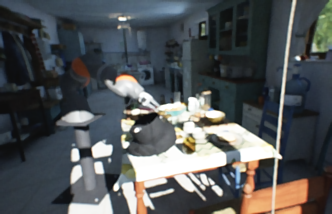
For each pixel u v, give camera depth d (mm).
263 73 2980
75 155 2801
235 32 3141
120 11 5098
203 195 1939
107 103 5645
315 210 812
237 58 3634
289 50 2543
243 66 3477
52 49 5132
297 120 2199
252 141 1296
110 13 5283
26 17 3719
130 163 1088
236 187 1589
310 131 2282
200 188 2036
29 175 2420
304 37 2397
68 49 5735
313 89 2282
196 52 4274
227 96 3170
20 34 3848
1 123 3017
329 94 2126
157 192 2001
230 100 3093
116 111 4834
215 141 1261
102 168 2456
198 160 1108
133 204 1860
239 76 2984
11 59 3121
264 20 2785
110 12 5189
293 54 2525
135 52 8484
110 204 1874
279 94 2771
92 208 1841
